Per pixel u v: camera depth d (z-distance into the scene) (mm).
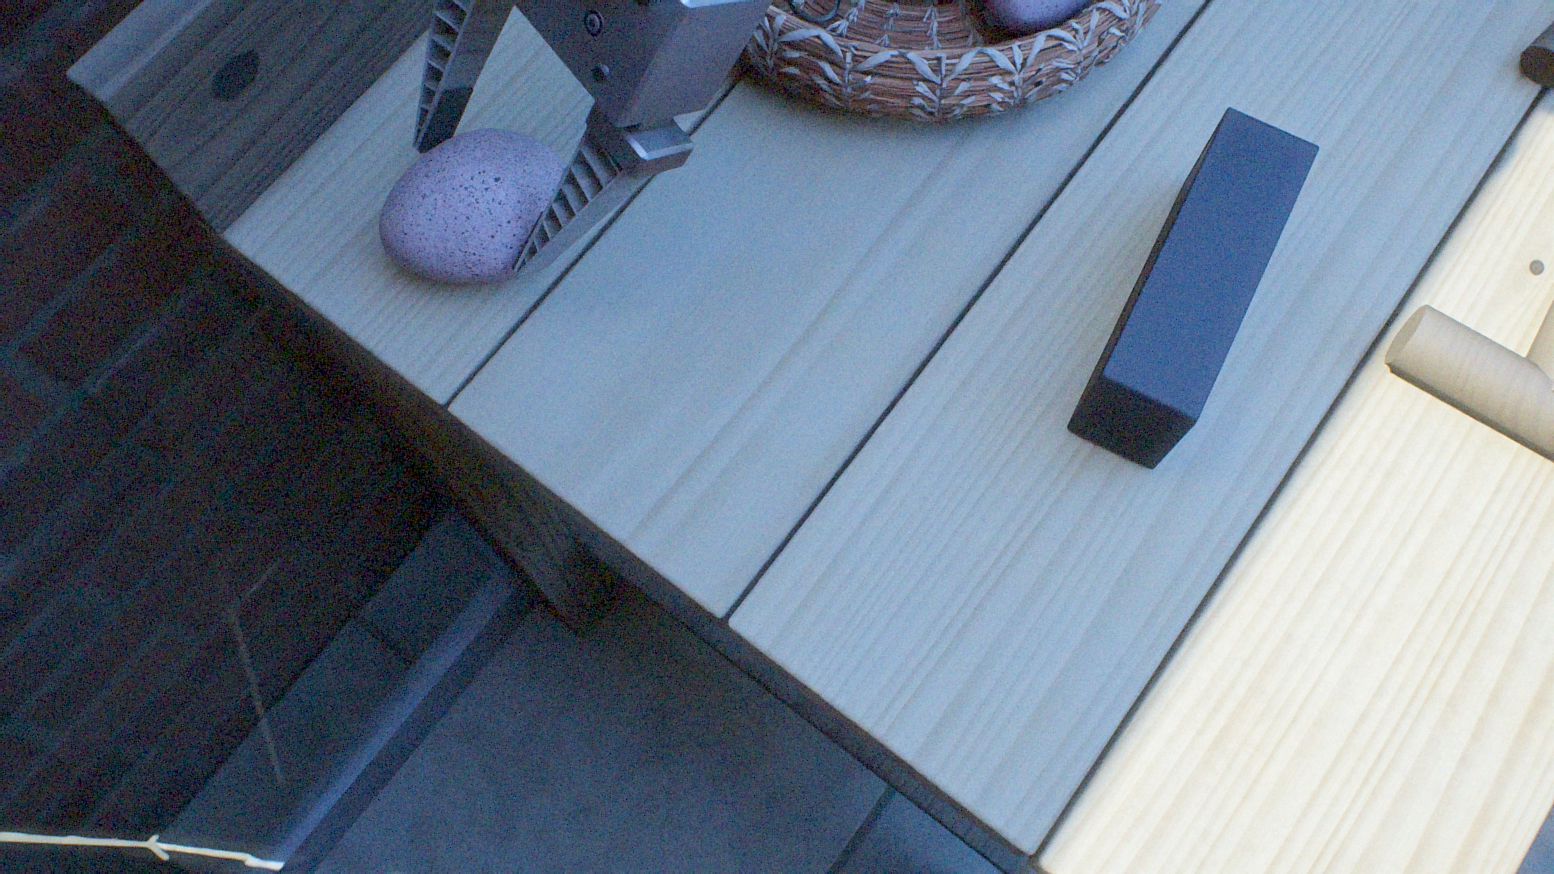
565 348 527
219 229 536
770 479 510
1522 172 558
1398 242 546
